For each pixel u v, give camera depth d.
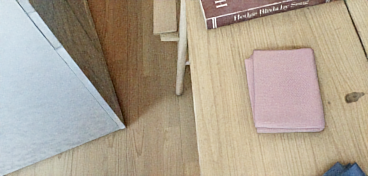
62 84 0.932
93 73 1.063
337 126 0.377
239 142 0.382
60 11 0.941
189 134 1.219
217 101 0.409
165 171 1.165
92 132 1.204
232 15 0.447
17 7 0.681
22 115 0.979
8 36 0.732
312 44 0.431
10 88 0.868
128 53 1.426
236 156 0.374
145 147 1.216
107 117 1.158
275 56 0.414
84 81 0.951
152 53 1.411
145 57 1.405
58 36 0.817
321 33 0.438
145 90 1.329
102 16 1.543
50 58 0.835
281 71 0.404
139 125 1.260
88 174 1.193
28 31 0.742
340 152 0.363
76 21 1.126
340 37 0.431
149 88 1.331
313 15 0.453
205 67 0.434
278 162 0.366
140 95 1.321
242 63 0.431
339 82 0.402
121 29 1.493
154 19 1.089
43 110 0.996
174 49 1.407
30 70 0.843
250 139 0.382
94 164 1.208
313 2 0.454
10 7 0.674
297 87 0.391
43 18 0.746
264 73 0.405
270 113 0.379
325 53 0.423
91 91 1.001
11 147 1.094
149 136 1.234
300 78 0.396
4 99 0.893
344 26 0.439
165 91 1.316
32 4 0.701
